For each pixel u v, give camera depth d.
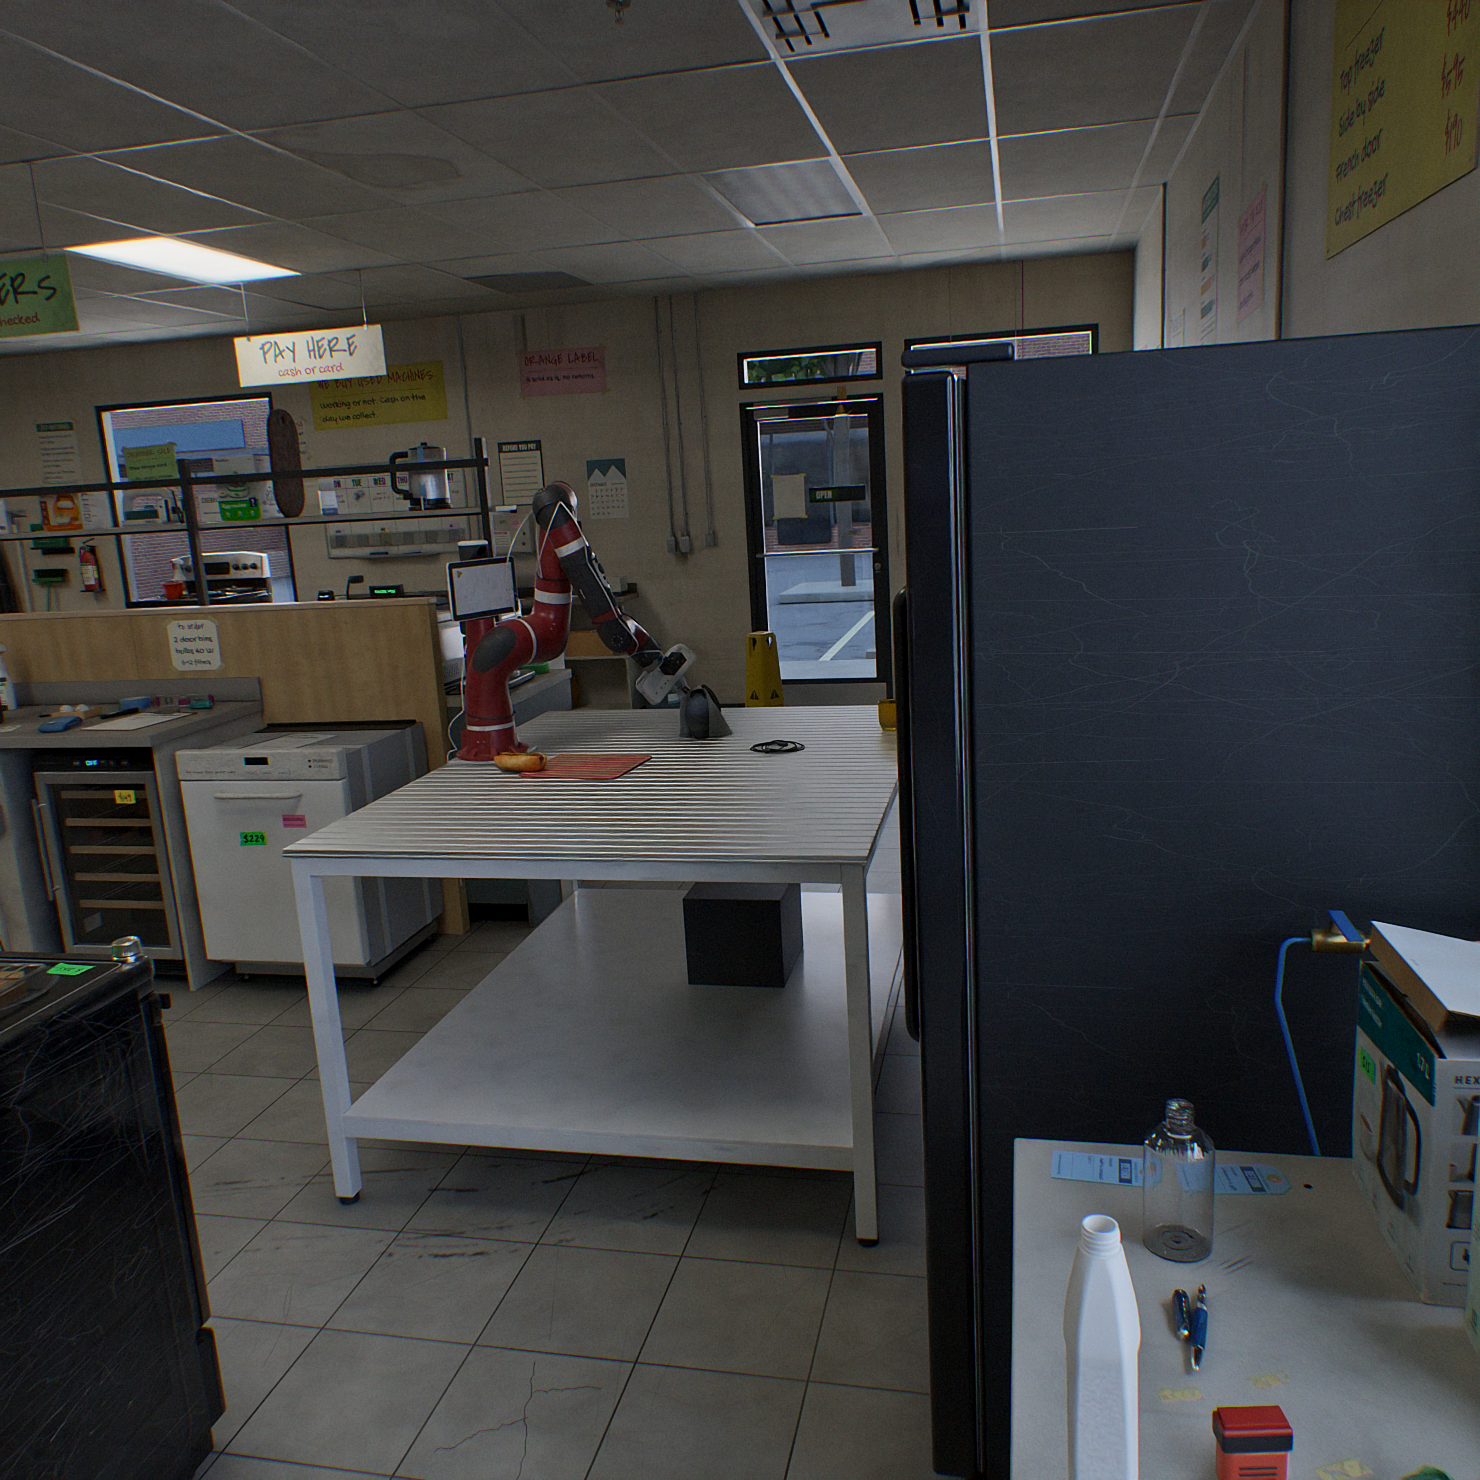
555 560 3.513
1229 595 1.539
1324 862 1.582
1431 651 1.502
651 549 8.575
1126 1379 0.858
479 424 8.655
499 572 3.517
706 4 3.266
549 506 3.301
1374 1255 1.274
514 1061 3.088
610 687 8.841
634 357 8.319
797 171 5.130
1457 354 1.429
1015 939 1.693
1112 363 1.512
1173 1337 1.172
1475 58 1.848
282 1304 2.570
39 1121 1.770
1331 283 2.737
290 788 4.003
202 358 9.007
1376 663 1.518
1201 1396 1.095
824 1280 2.546
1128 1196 1.401
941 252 7.191
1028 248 7.226
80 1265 1.844
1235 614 1.542
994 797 1.657
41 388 9.347
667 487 8.442
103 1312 1.889
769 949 3.424
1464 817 1.534
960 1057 1.749
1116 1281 0.867
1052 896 1.669
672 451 8.398
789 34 3.501
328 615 4.534
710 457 8.350
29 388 9.369
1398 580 1.493
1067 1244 1.321
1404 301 2.219
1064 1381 1.124
